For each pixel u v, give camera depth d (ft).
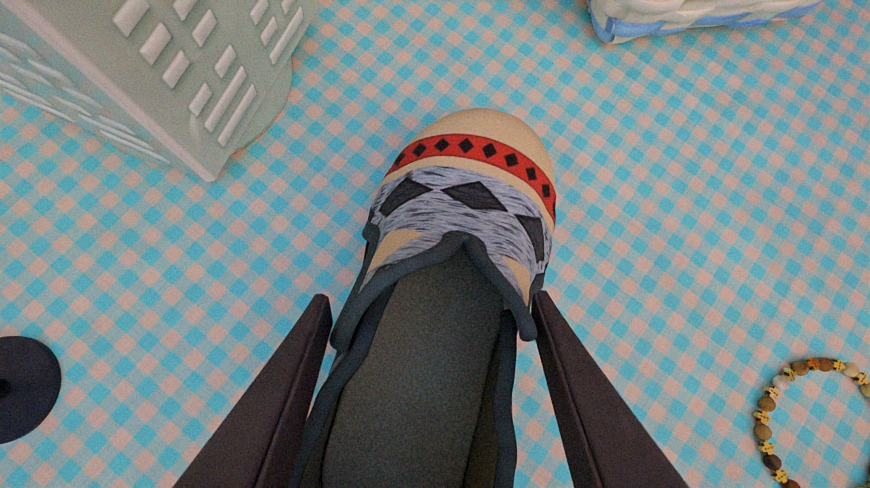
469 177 0.687
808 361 0.818
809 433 0.802
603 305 0.833
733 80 0.977
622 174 0.902
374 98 0.905
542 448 0.764
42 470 0.705
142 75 0.527
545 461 0.760
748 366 0.824
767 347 0.835
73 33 0.430
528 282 0.581
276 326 0.783
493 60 0.947
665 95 0.955
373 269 0.516
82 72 0.465
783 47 1.008
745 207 0.903
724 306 0.849
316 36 0.931
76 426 0.723
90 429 0.724
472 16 0.970
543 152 0.767
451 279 0.774
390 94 0.910
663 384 0.805
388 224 0.630
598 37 0.980
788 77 0.989
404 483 0.681
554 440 0.769
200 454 0.328
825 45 1.017
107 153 0.839
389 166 0.871
